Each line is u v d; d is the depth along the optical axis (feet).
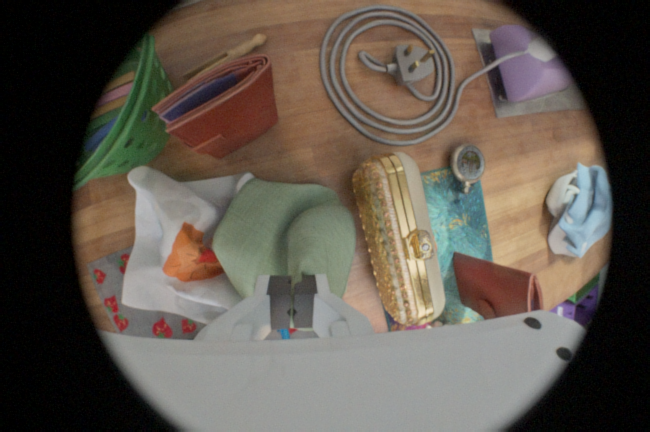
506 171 1.145
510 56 0.890
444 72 1.021
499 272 0.820
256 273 0.668
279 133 0.914
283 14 0.880
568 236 1.144
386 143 0.987
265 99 0.643
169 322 0.869
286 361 0.169
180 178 0.851
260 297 0.284
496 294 0.843
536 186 1.196
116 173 0.727
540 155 1.191
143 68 0.476
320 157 0.952
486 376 0.165
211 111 0.502
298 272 0.342
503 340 0.202
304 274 0.360
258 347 0.181
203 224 0.772
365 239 1.014
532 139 1.173
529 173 1.180
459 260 1.051
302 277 0.338
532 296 0.705
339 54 0.939
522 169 1.167
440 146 1.058
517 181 1.164
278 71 0.896
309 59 0.916
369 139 0.988
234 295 0.723
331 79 0.929
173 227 0.646
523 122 1.153
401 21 0.982
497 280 0.829
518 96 0.998
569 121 1.239
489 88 1.091
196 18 0.809
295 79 0.911
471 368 0.173
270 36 0.878
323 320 0.294
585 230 1.089
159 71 0.616
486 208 1.131
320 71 0.928
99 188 0.783
